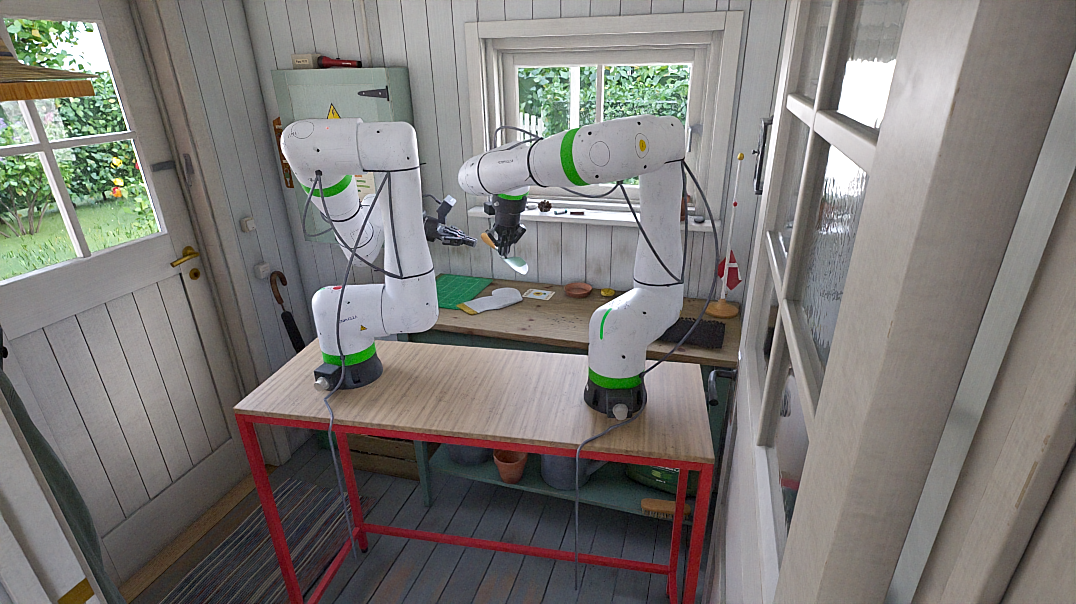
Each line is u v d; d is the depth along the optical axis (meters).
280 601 1.853
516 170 1.271
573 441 1.198
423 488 2.205
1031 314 0.255
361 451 2.423
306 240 2.213
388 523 2.170
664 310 1.300
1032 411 0.230
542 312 1.875
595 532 2.124
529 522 2.161
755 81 1.651
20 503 0.623
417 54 1.927
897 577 0.610
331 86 1.911
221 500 2.301
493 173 1.317
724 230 1.853
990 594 0.253
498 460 2.020
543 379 1.434
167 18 1.767
